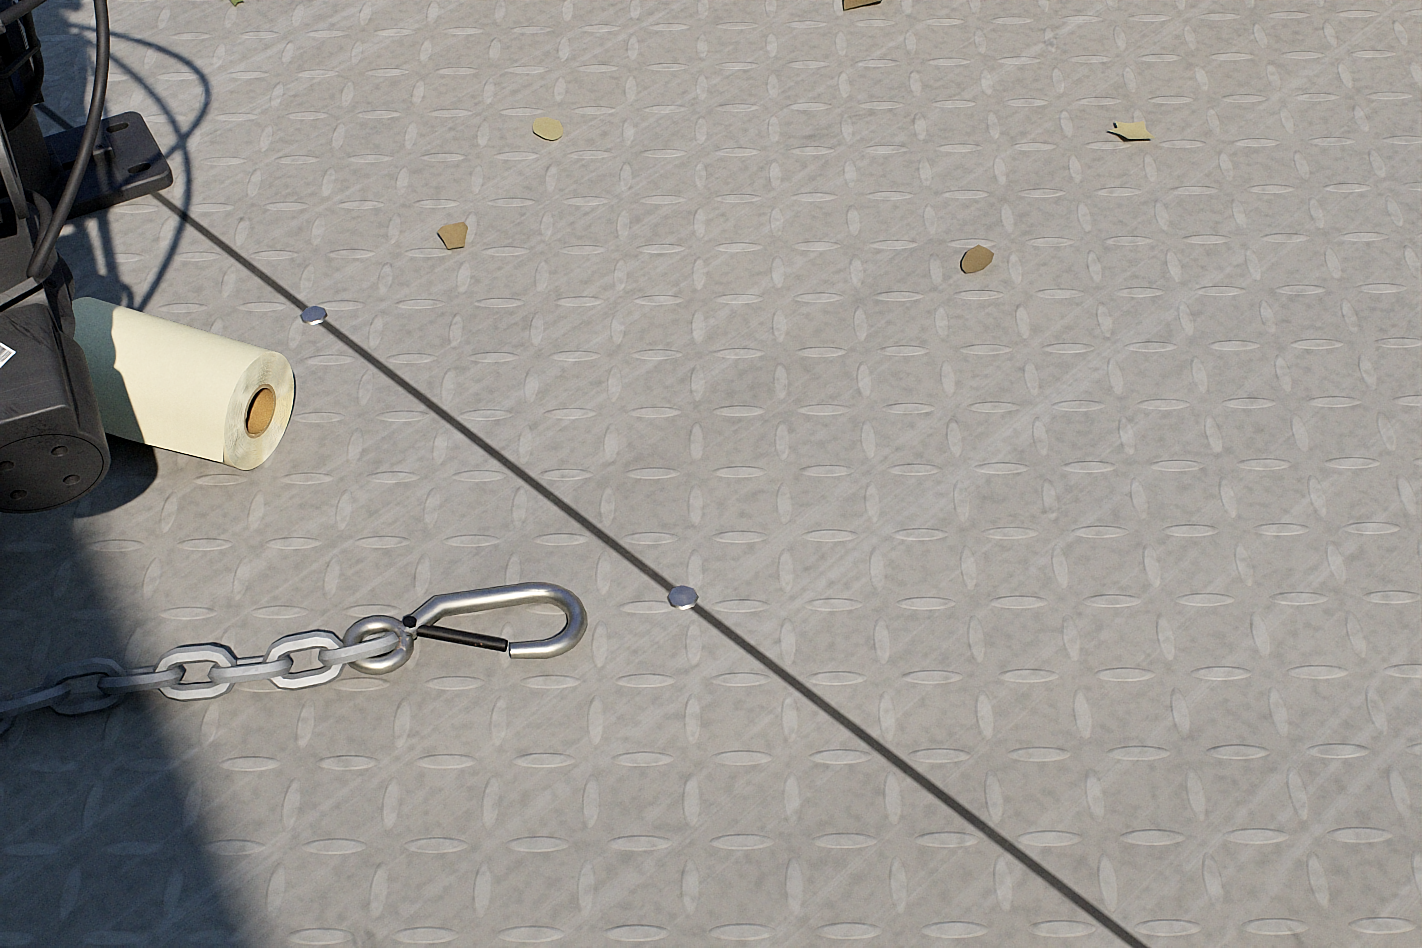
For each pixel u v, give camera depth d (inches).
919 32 51.58
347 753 36.36
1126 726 36.36
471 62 51.14
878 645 37.78
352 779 35.97
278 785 35.92
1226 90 49.54
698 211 46.79
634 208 46.93
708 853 34.72
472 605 38.19
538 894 34.24
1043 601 38.43
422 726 36.74
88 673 36.80
